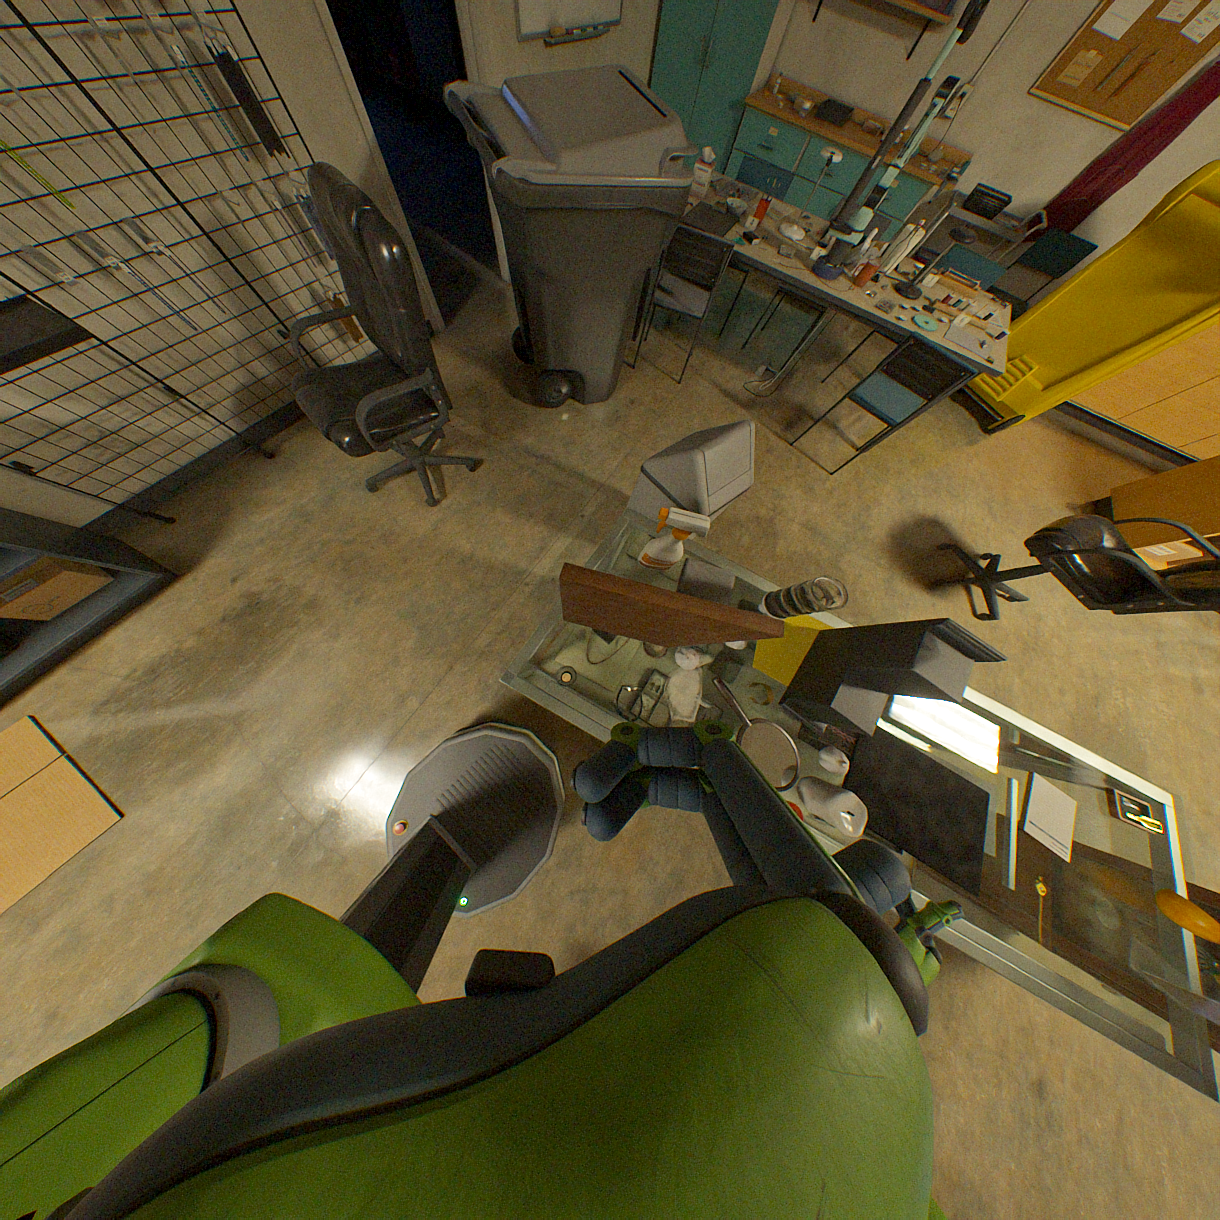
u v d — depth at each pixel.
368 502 1.619
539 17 1.613
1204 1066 0.482
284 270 1.371
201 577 1.382
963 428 2.556
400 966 0.611
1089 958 0.811
